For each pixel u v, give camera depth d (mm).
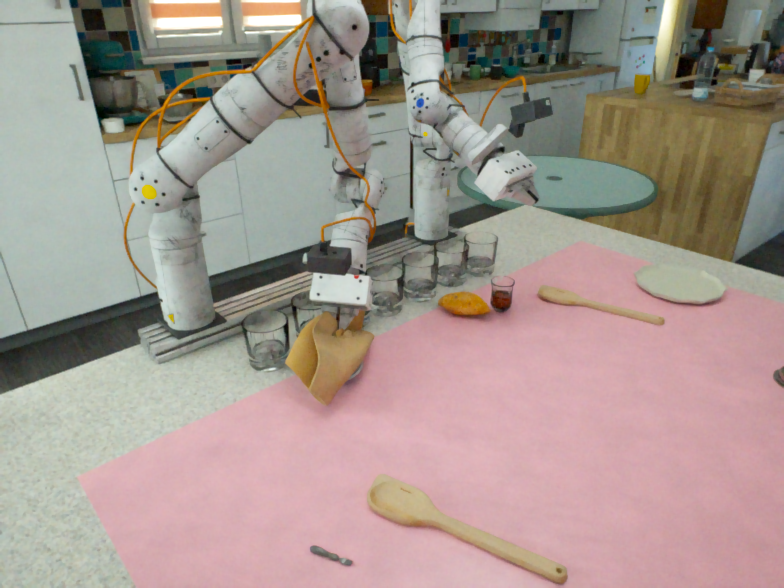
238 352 1128
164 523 757
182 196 987
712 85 3700
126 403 987
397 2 1166
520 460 856
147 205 986
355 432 914
